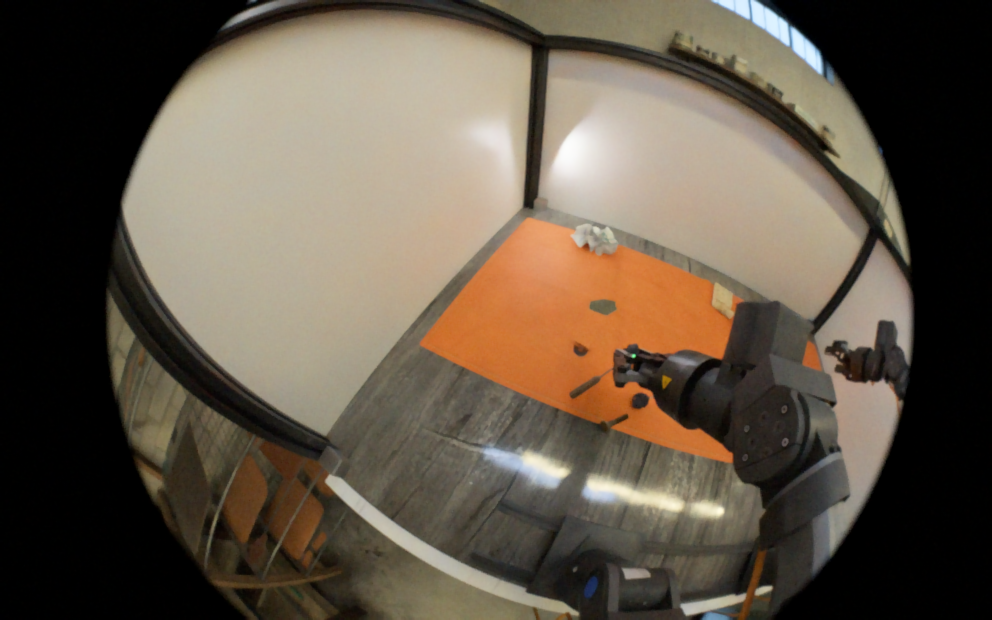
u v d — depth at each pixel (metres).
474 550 0.243
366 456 0.328
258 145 0.118
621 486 0.310
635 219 0.739
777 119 0.229
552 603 0.184
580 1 0.606
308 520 0.509
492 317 0.528
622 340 0.493
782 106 0.397
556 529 0.258
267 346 0.210
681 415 0.182
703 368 0.179
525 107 0.573
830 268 0.347
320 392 0.314
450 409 0.397
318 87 0.139
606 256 0.684
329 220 0.251
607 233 0.712
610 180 0.688
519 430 0.378
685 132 0.463
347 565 0.569
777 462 0.055
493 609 0.529
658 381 0.217
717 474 0.292
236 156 0.100
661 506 0.276
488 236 0.702
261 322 0.197
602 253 0.692
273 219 0.176
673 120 0.457
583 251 0.693
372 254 0.346
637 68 0.393
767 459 0.064
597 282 0.609
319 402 0.314
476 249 0.665
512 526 0.276
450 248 0.547
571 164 0.709
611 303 0.560
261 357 0.203
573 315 0.537
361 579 0.535
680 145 0.498
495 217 0.696
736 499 0.245
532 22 0.836
